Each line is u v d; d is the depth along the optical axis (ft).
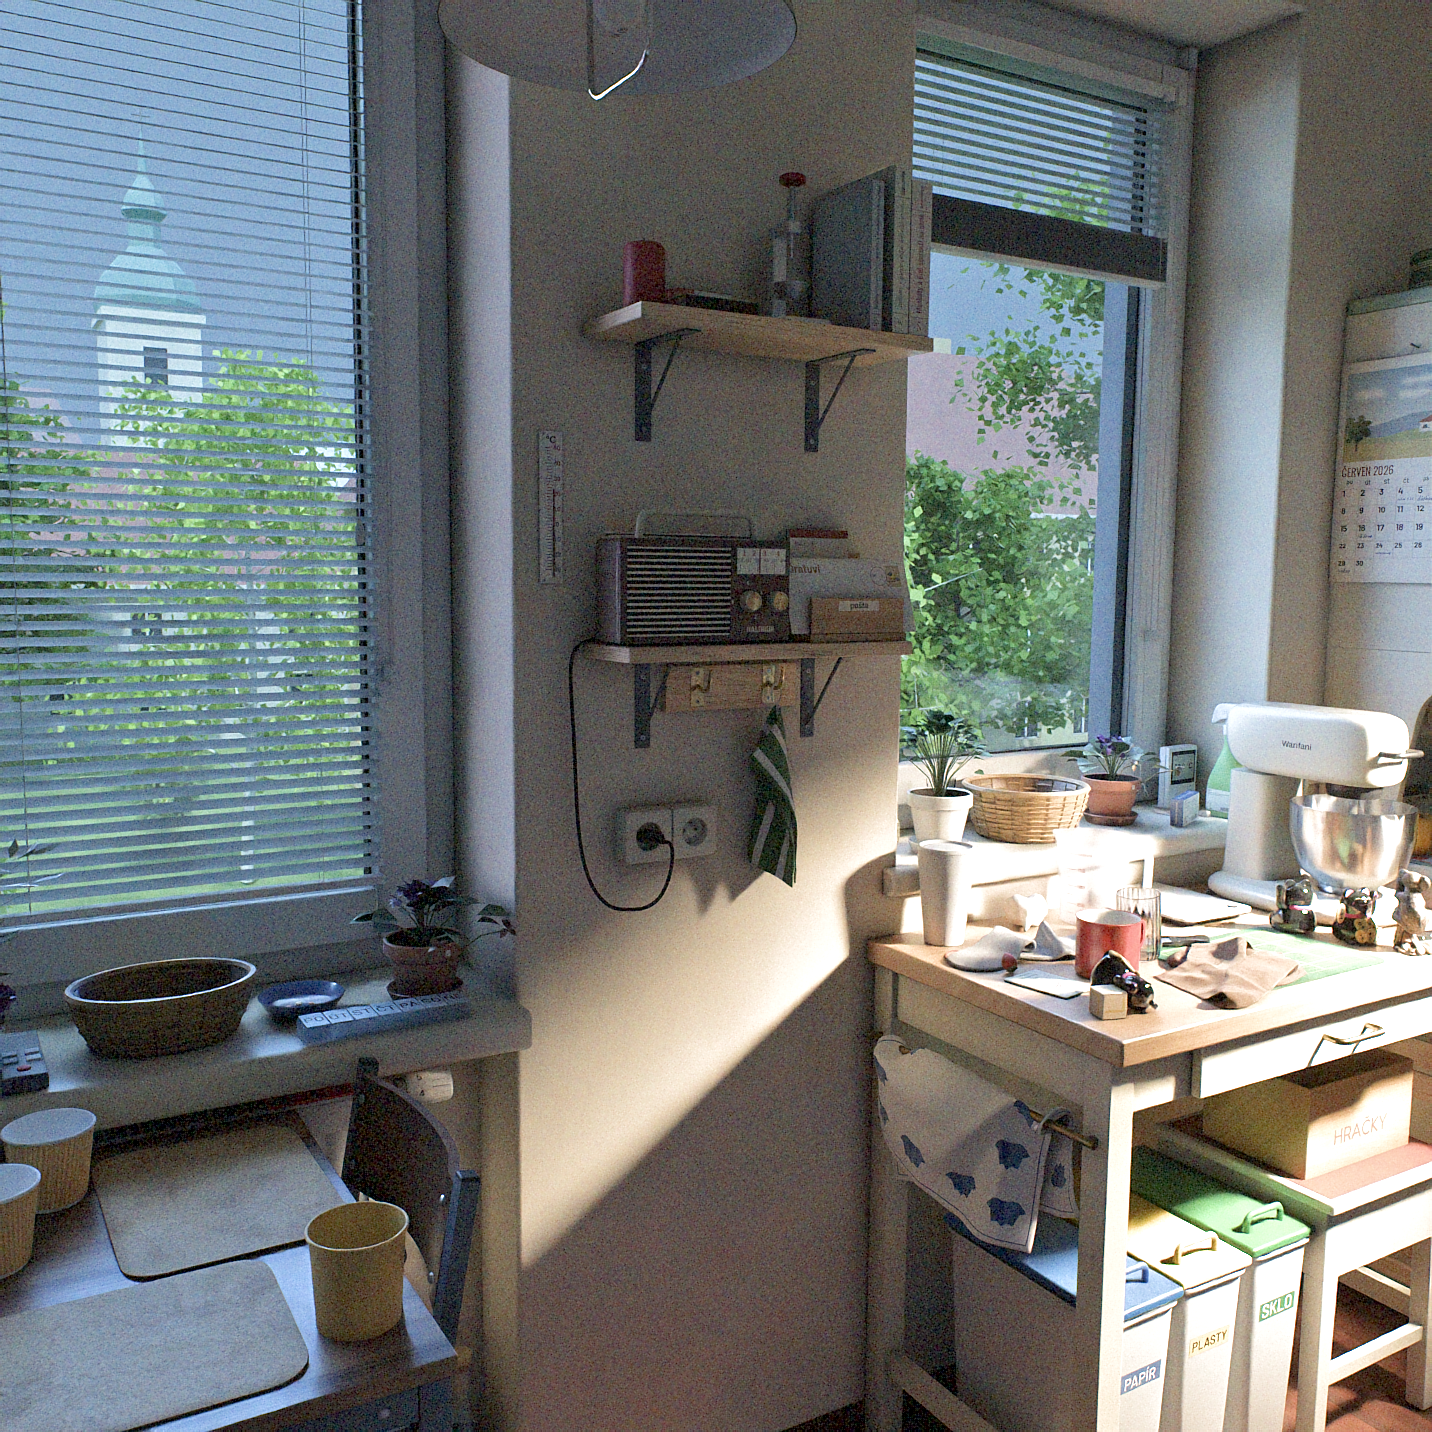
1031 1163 5.908
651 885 6.148
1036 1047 5.906
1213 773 8.384
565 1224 6.088
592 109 5.633
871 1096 6.960
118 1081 4.900
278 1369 3.584
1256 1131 7.107
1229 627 8.530
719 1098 6.462
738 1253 6.612
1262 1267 6.504
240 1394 3.476
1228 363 8.443
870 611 6.146
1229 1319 6.364
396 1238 3.758
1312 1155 6.877
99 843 5.515
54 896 5.434
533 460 5.648
